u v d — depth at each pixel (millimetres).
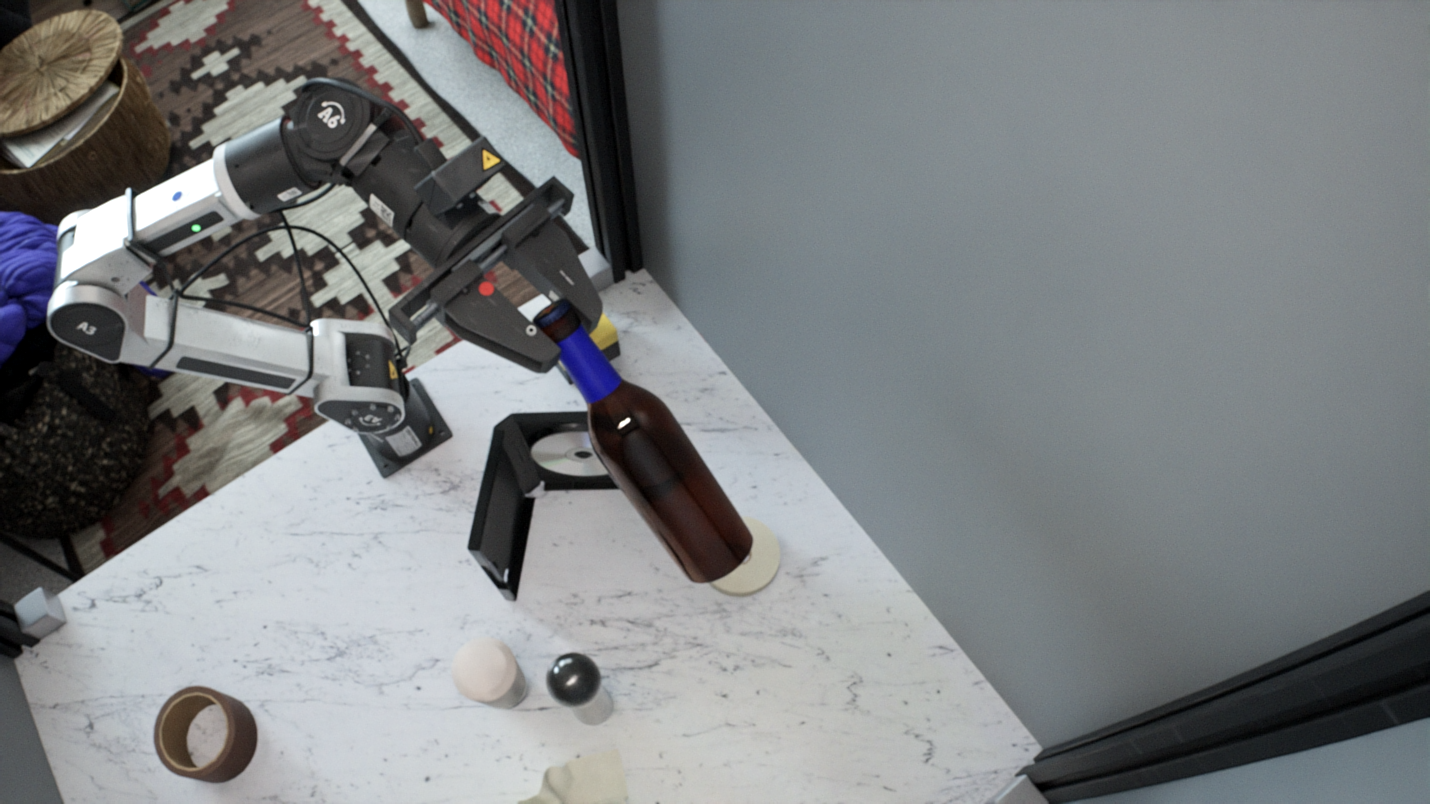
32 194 1807
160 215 586
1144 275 407
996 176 461
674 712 844
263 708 840
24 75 1872
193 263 1948
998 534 677
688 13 637
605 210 939
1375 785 315
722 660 866
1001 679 821
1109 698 656
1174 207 368
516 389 998
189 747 819
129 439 1655
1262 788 415
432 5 1976
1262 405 382
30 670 848
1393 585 359
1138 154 370
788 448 966
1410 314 291
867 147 547
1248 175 325
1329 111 279
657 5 670
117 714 831
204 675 853
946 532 755
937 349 610
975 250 513
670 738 833
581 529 926
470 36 1888
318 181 616
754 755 826
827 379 795
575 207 2015
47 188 1802
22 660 852
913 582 882
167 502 1674
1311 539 394
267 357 763
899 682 855
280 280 1932
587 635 877
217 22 2355
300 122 566
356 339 857
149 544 915
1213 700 508
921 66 461
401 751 825
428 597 893
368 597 893
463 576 903
